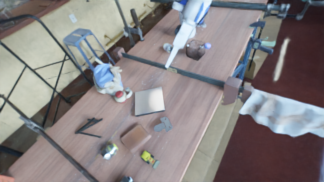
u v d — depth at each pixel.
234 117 1.762
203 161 1.540
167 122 0.677
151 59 1.001
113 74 0.822
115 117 0.773
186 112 0.716
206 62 0.891
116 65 1.032
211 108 0.704
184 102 0.752
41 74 2.316
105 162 0.641
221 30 1.054
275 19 2.736
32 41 2.108
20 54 2.047
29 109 2.329
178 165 0.583
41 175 0.659
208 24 1.129
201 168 1.504
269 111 0.689
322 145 1.450
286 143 1.511
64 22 2.355
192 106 0.730
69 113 0.847
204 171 1.483
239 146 1.573
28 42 2.076
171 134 0.664
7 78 2.016
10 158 1.997
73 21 2.450
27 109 2.307
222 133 1.681
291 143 1.504
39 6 2.161
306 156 1.419
